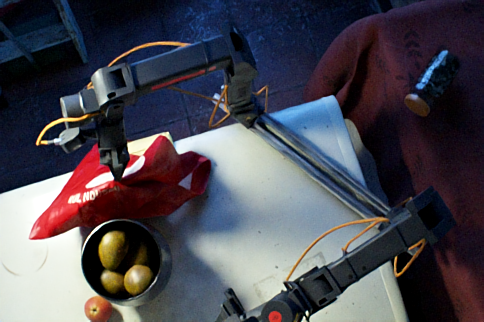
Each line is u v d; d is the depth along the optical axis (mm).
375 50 1659
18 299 1465
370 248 1078
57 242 1497
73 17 2435
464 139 1509
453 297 1566
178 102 2515
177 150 1550
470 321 1487
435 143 1499
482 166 1494
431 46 1563
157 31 2583
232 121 2498
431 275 1707
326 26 2587
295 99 2517
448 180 1479
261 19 2593
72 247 1495
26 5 2616
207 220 1510
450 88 1538
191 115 2503
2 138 2483
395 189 1861
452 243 1468
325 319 1458
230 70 1140
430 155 1496
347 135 1555
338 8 2608
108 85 1067
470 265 1437
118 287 1328
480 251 1448
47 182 1540
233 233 1503
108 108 1082
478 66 1552
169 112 2506
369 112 1880
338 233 1502
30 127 2493
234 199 1521
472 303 1434
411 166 1634
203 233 1503
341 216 1511
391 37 1564
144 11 2603
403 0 2035
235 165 1540
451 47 1563
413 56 1556
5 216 1511
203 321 1457
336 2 2611
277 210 1515
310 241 1498
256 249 1494
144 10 2604
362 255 1083
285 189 1526
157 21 2593
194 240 1499
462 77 1545
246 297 1470
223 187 1528
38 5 2615
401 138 1645
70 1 2617
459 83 1541
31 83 2535
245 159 1543
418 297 2345
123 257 1332
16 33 2581
